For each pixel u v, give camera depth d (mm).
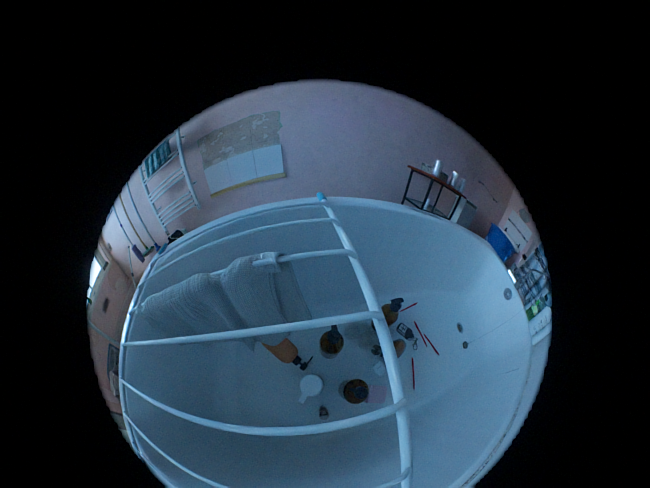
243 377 472
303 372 493
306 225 317
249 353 518
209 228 204
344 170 750
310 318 274
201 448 174
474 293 544
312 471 198
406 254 441
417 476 88
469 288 572
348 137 469
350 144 529
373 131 385
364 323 581
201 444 190
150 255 766
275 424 397
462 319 587
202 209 742
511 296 256
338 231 193
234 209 878
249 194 806
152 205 336
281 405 433
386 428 355
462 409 221
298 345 539
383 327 122
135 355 129
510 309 270
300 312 270
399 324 557
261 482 134
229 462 177
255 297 181
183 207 571
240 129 257
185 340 100
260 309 201
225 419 365
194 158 292
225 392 428
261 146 462
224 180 606
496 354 325
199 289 137
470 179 427
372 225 335
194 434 205
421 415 344
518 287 181
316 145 536
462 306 619
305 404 439
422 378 464
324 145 540
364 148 552
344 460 235
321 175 784
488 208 628
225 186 656
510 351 218
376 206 287
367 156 619
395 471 134
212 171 487
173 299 132
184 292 133
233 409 405
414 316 596
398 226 338
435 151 365
